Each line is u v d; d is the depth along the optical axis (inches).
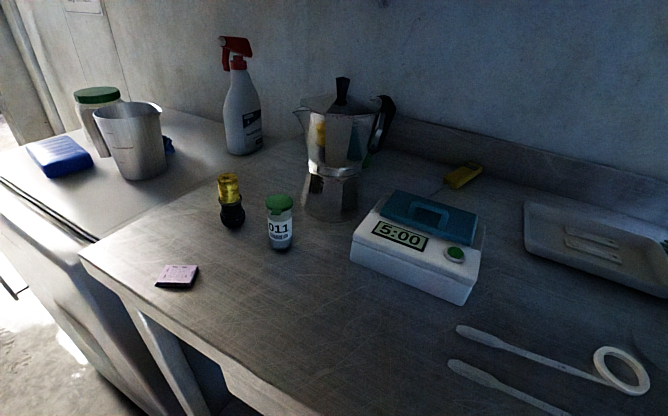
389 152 27.75
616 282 15.67
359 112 14.65
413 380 10.88
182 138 31.76
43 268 19.86
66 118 58.38
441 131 25.50
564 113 21.16
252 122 28.30
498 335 12.67
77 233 19.32
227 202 16.23
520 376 11.22
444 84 24.05
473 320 13.23
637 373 11.43
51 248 17.57
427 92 24.97
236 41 24.27
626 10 16.95
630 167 20.76
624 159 20.71
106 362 29.59
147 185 23.78
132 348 22.16
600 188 21.90
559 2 18.31
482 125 24.23
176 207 18.40
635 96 18.74
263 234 16.96
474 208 20.93
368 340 12.09
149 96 42.37
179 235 16.34
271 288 13.88
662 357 12.13
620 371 11.55
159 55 37.38
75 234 19.41
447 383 10.86
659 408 10.35
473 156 25.27
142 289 13.22
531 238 18.29
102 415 38.22
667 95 17.90
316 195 17.83
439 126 25.39
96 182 23.60
